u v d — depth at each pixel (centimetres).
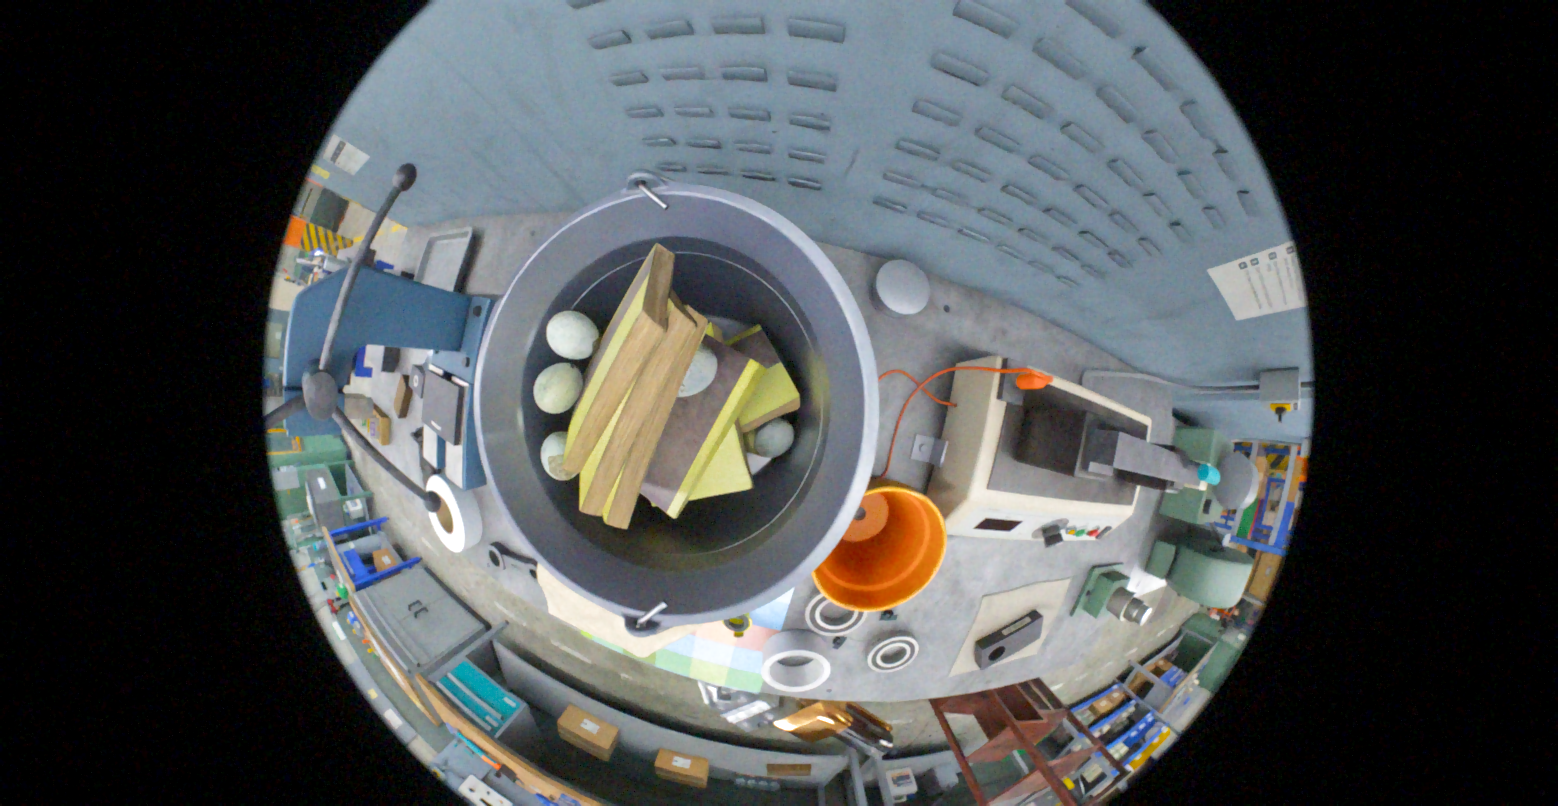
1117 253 19.9
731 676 39.8
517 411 22.1
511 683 102.2
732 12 10.6
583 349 24.2
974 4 6.4
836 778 111.8
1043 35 6.2
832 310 19.8
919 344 41.9
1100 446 18.2
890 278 38.1
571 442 20.8
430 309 27.6
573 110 19.3
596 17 9.3
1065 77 8.0
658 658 39.9
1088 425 20.1
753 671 39.9
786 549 20.2
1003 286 37.9
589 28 10.1
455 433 34.0
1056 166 15.1
